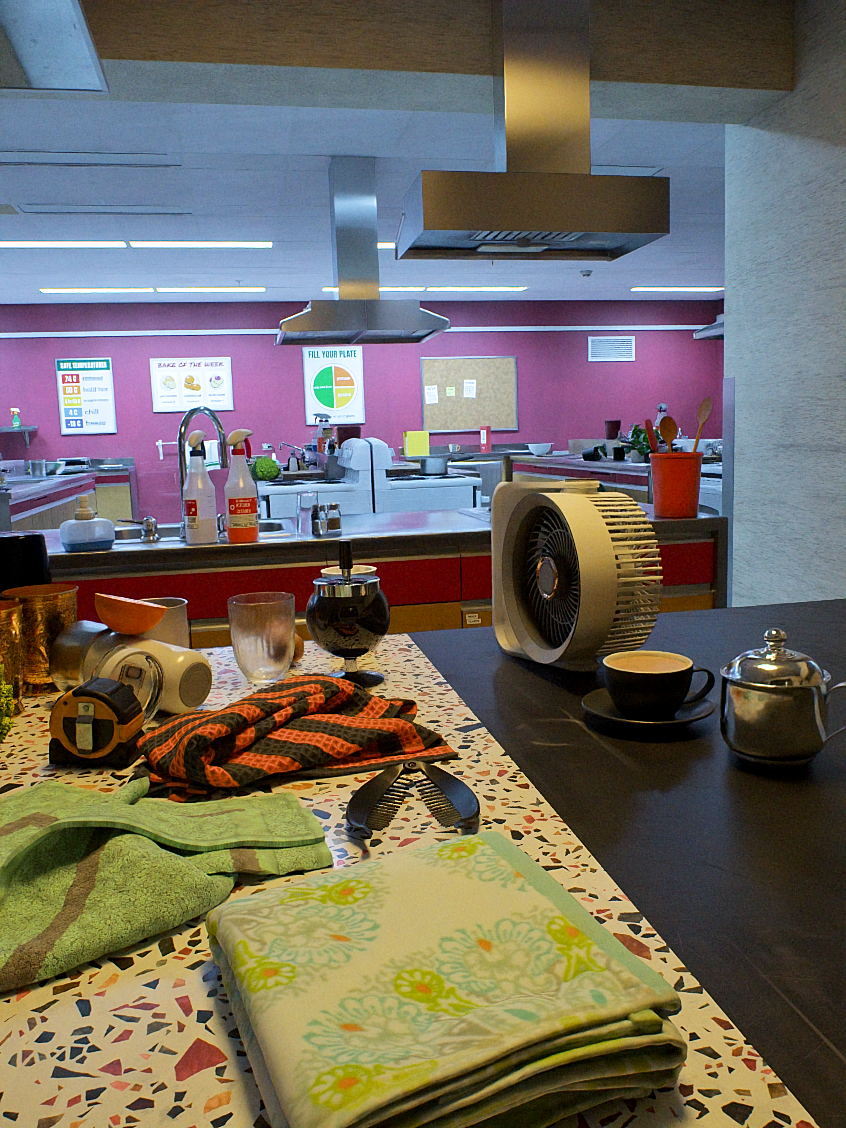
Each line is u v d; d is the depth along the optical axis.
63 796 0.743
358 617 1.026
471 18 3.012
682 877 0.587
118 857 0.564
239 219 6.465
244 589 2.440
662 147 5.091
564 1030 0.373
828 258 3.147
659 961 0.495
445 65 3.016
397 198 6.037
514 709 0.954
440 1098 0.348
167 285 9.117
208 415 2.637
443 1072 0.349
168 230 6.723
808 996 0.460
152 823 0.610
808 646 1.175
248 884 0.596
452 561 2.547
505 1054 0.361
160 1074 0.418
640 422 11.554
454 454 10.707
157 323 10.229
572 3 2.583
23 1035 0.448
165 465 10.448
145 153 4.906
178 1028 0.451
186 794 0.743
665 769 0.773
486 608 2.586
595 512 1.014
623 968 0.417
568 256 3.119
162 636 1.155
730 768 0.770
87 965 0.508
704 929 0.526
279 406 10.621
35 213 6.083
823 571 3.286
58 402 10.125
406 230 2.834
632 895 0.567
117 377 10.217
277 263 8.169
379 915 0.472
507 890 0.486
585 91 2.623
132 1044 0.439
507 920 0.464
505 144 2.600
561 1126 0.379
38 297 9.551
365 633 1.032
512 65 2.571
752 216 3.592
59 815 0.705
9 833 0.675
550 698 0.988
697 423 11.714
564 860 0.615
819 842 0.629
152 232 6.767
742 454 3.778
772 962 0.490
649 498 6.257
